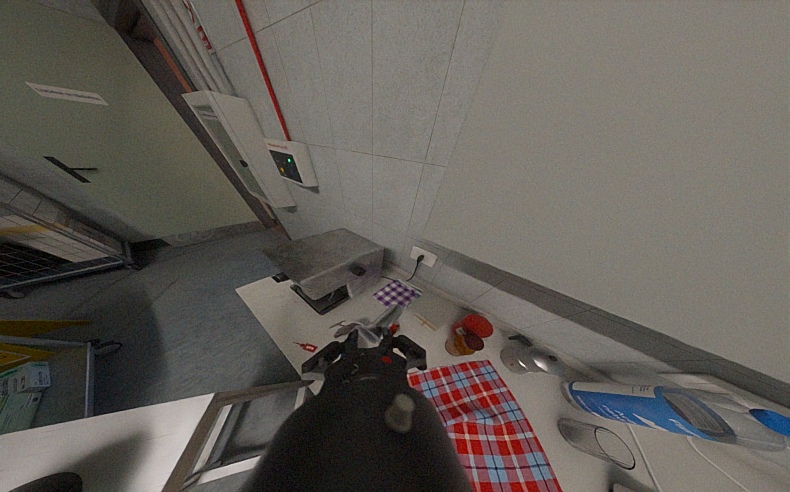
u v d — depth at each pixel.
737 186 0.066
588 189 0.091
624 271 0.104
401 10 0.263
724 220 0.072
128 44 1.107
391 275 0.791
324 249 0.477
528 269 0.141
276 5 0.373
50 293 1.294
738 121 0.059
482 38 0.234
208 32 0.563
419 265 0.684
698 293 0.091
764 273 0.075
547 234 0.116
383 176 0.500
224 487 0.681
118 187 1.400
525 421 0.394
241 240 2.189
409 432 0.063
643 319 0.114
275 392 0.616
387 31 0.289
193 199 1.757
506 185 0.113
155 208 1.615
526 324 0.531
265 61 0.494
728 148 0.063
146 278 1.513
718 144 0.063
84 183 1.285
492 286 0.516
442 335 0.559
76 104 1.093
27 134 1.052
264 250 0.445
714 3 0.051
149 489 0.276
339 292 0.615
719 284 0.084
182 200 1.706
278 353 1.116
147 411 0.348
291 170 0.705
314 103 0.483
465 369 0.474
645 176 0.077
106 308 1.244
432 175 0.405
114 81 1.127
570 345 0.479
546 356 0.406
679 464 0.363
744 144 0.061
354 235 0.570
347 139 0.494
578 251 0.112
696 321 0.098
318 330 0.526
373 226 0.706
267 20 0.409
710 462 0.368
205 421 0.358
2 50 0.889
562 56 0.071
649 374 0.393
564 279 0.129
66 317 1.161
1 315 1.126
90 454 0.298
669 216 0.080
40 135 1.078
